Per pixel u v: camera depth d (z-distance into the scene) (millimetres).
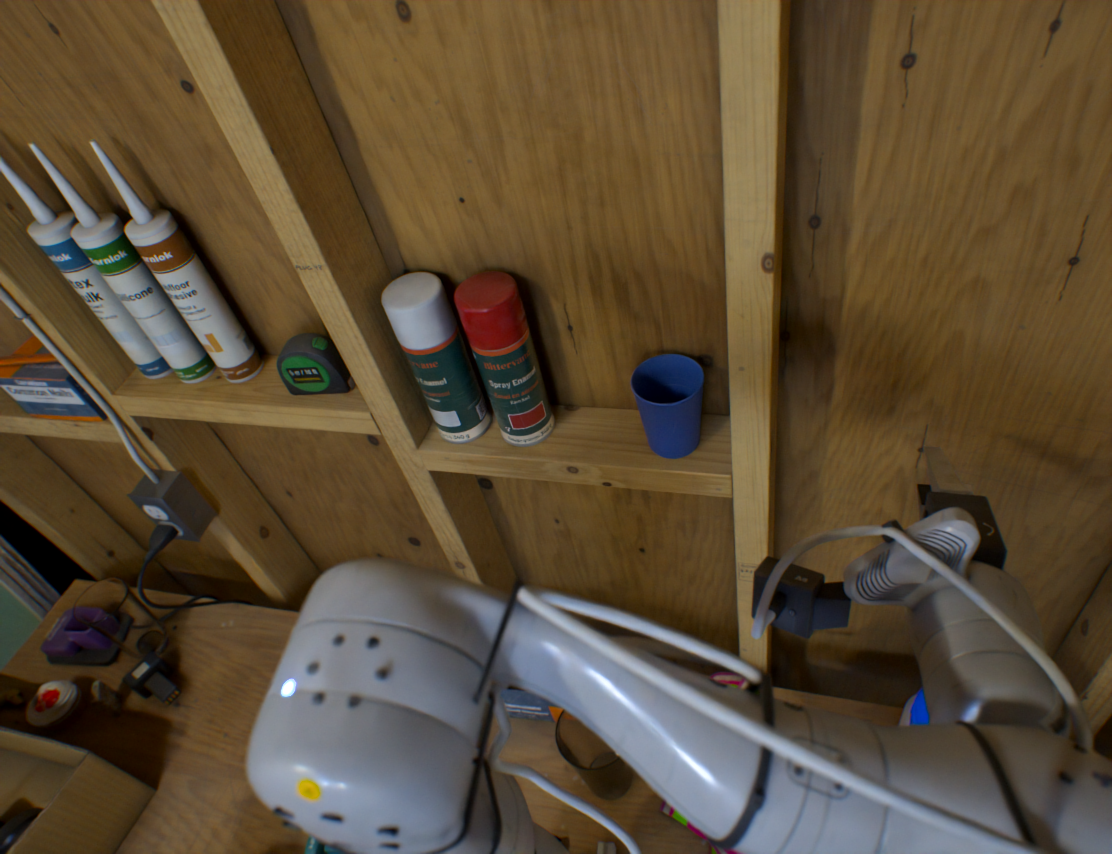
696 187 672
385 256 821
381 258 816
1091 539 879
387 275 830
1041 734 371
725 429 856
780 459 906
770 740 278
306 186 693
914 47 552
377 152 727
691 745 337
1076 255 637
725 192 571
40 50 740
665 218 703
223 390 959
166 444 1080
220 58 594
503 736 437
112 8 688
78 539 1423
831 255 690
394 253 814
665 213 699
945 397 778
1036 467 818
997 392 758
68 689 1211
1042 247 638
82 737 1198
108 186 845
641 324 803
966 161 601
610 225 722
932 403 788
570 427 899
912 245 664
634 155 664
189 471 1124
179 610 1328
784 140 605
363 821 295
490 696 381
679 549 1099
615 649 305
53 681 1217
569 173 693
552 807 1008
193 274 859
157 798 1111
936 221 643
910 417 809
